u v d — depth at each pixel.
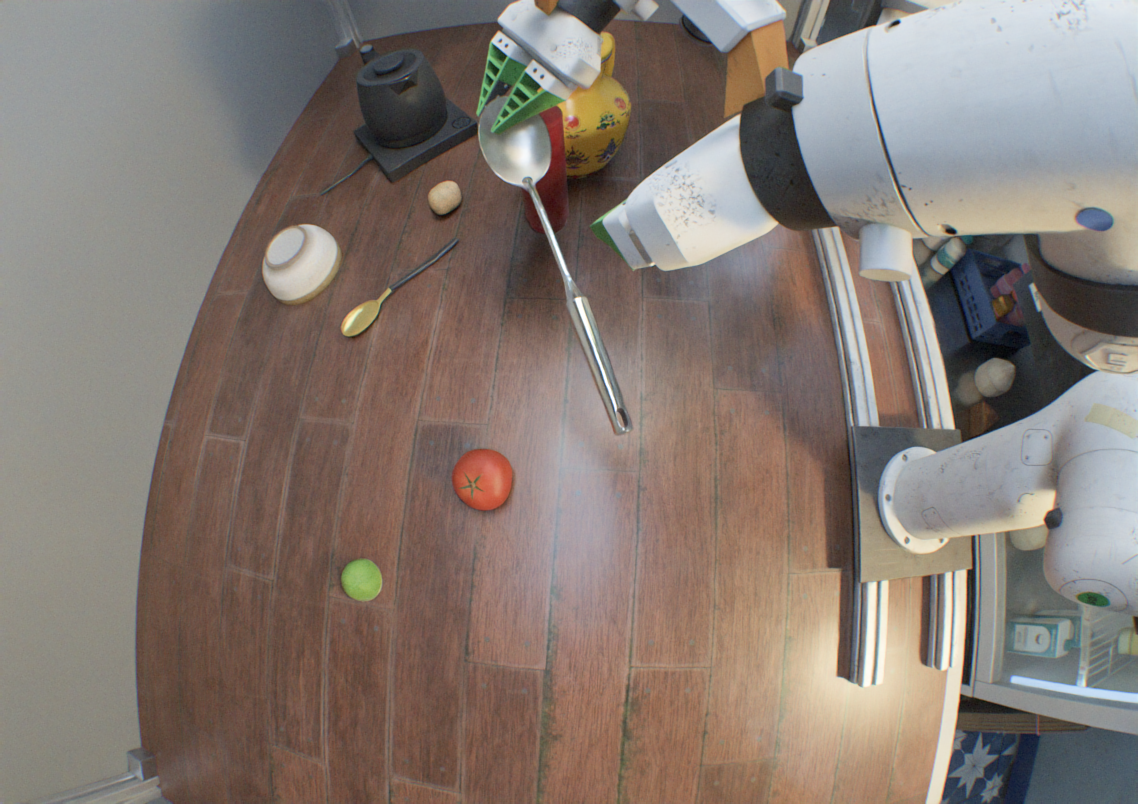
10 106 0.158
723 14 0.111
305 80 0.728
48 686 0.228
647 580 0.448
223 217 0.605
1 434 0.234
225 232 0.618
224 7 0.436
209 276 0.597
